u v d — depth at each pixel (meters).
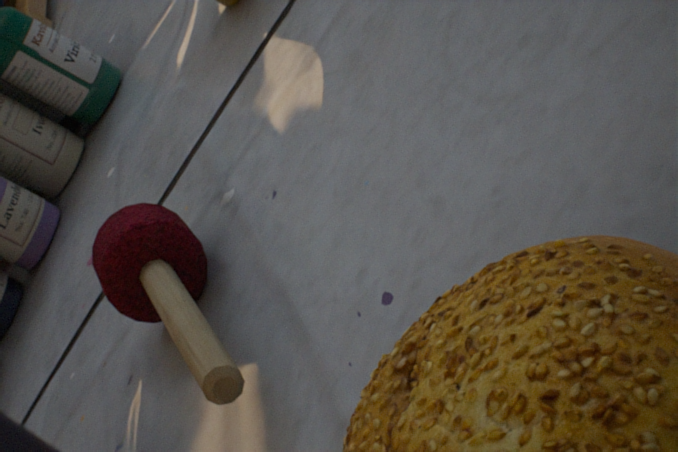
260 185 0.330
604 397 0.126
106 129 0.532
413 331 0.159
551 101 0.222
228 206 0.344
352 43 0.323
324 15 0.354
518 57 0.241
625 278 0.141
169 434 0.301
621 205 0.189
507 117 0.233
